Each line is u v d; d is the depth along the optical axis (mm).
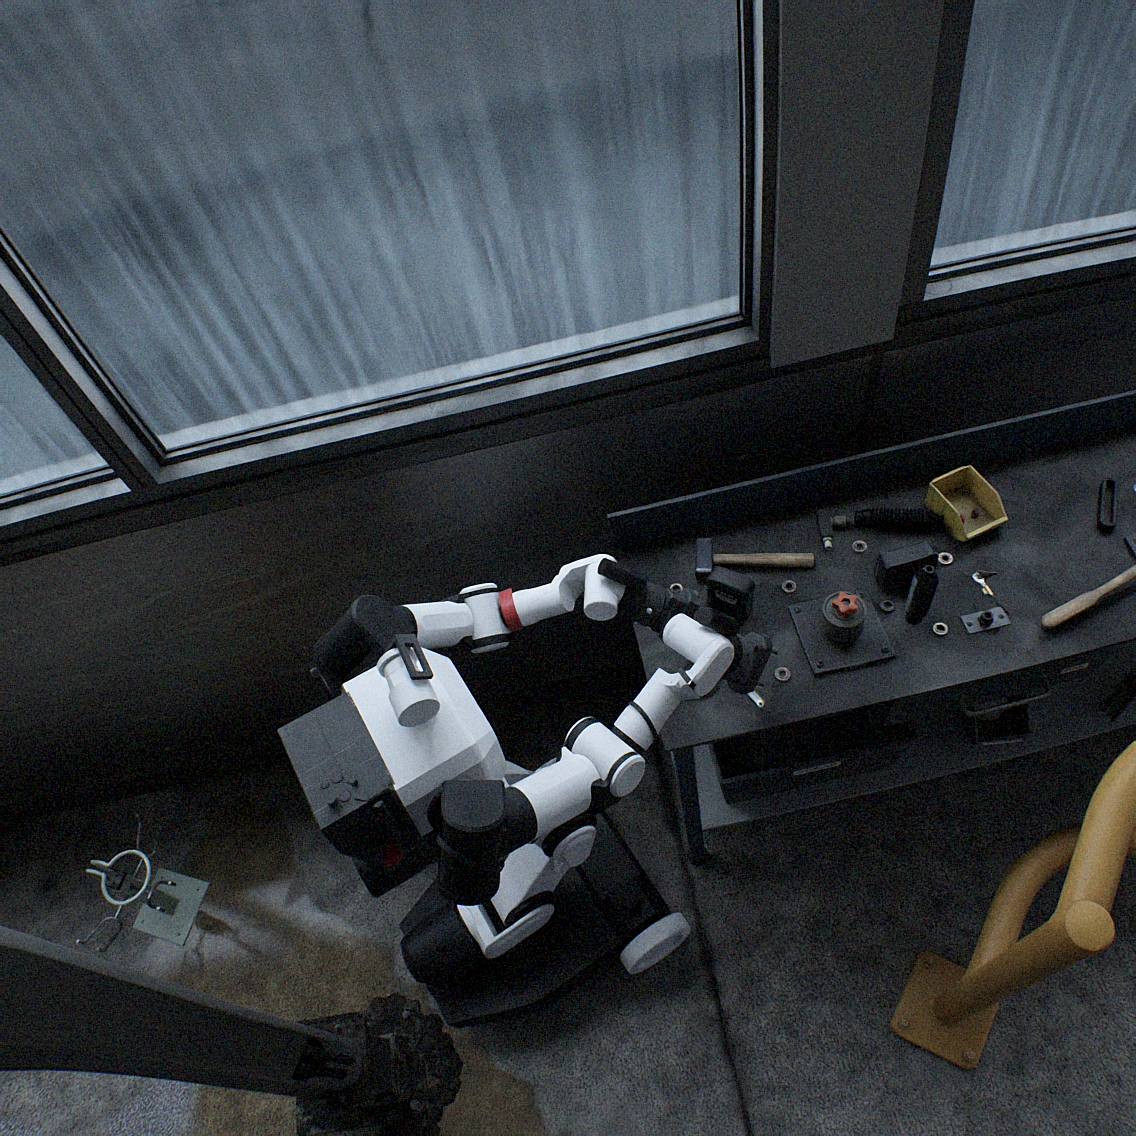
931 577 1641
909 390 1979
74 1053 1226
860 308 1742
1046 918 2201
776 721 1699
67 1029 1083
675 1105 2089
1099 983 2087
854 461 1905
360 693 1397
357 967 2400
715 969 2265
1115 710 2247
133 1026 1193
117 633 2174
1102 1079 1973
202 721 2597
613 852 2295
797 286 1669
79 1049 1156
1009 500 1918
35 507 1817
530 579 2311
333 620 2298
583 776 1379
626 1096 2118
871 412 2014
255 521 1936
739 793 2185
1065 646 1698
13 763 2610
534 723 2756
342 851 1340
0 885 2688
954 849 2347
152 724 2560
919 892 2297
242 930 2505
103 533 1875
